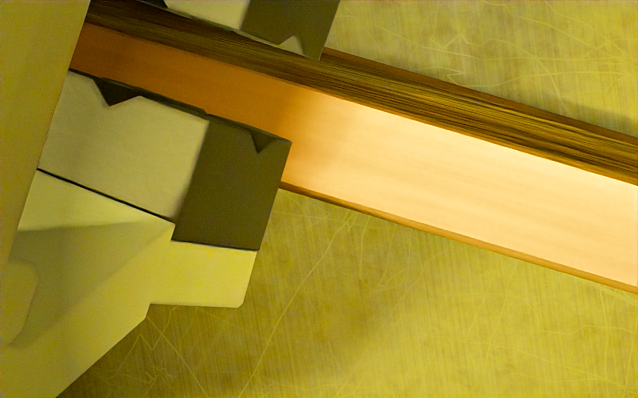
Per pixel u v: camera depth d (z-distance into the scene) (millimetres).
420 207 307
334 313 336
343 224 333
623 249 304
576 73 324
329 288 336
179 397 342
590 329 332
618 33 322
